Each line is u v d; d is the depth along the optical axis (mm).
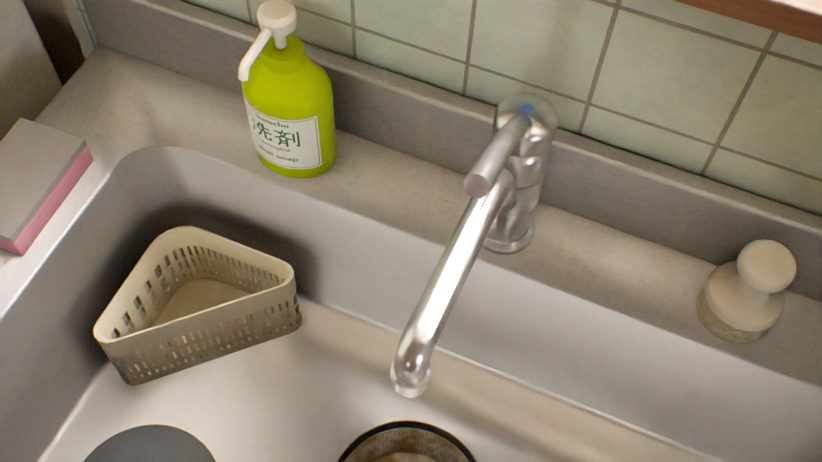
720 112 628
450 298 529
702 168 680
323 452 831
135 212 839
